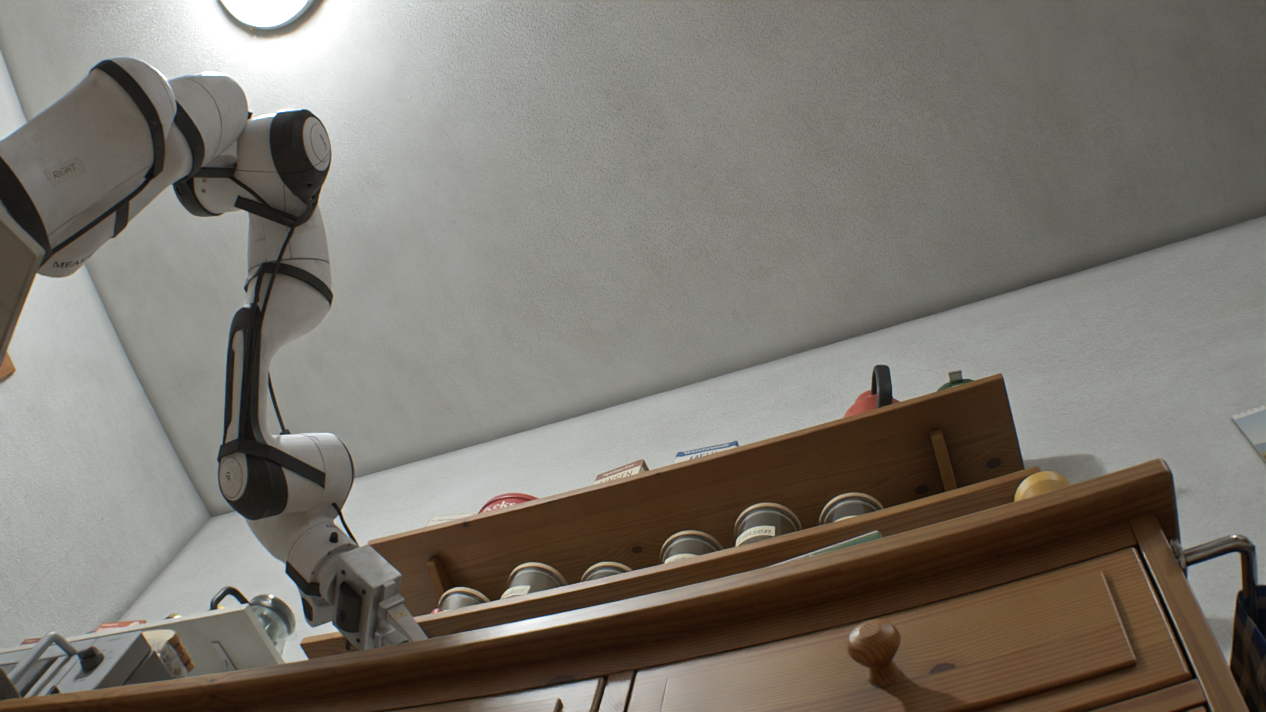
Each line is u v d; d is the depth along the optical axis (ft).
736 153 7.368
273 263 3.958
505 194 7.700
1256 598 1.951
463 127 7.538
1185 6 6.485
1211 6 6.450
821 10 6.897
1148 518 2.107
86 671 3.894
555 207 7.692
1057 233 7.269
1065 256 7.325
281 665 2.723
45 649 3.949
